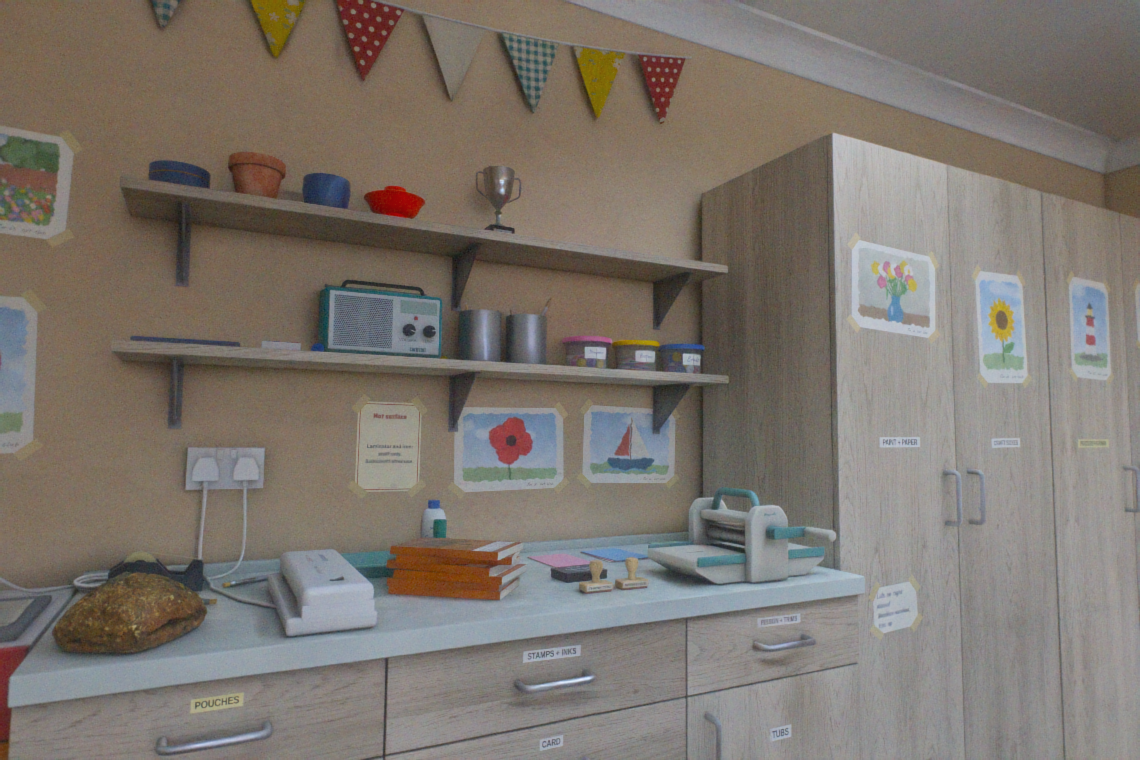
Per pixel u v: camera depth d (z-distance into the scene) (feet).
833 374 5.397
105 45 4.803
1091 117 9.437
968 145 9.114
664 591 4.470
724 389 6.522
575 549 6.049
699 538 5.285
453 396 5.750
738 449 6.314
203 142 5.040
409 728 3.577
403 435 5.555
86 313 4.657
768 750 4.612
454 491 5.713
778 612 4.724
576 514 6.205
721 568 4.670
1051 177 9.940
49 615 3.743
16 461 4.439
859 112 8.208
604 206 6.539
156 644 3.203
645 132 6.804
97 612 3.116
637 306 6.635
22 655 3.188
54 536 4.503
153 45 4.935
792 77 7.750
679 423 6.769
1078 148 10.131
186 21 5.039
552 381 6.181
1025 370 6.465
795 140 7.710
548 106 6.337
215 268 5.024
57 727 2.927
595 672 4.075
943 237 6.051
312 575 3.721
